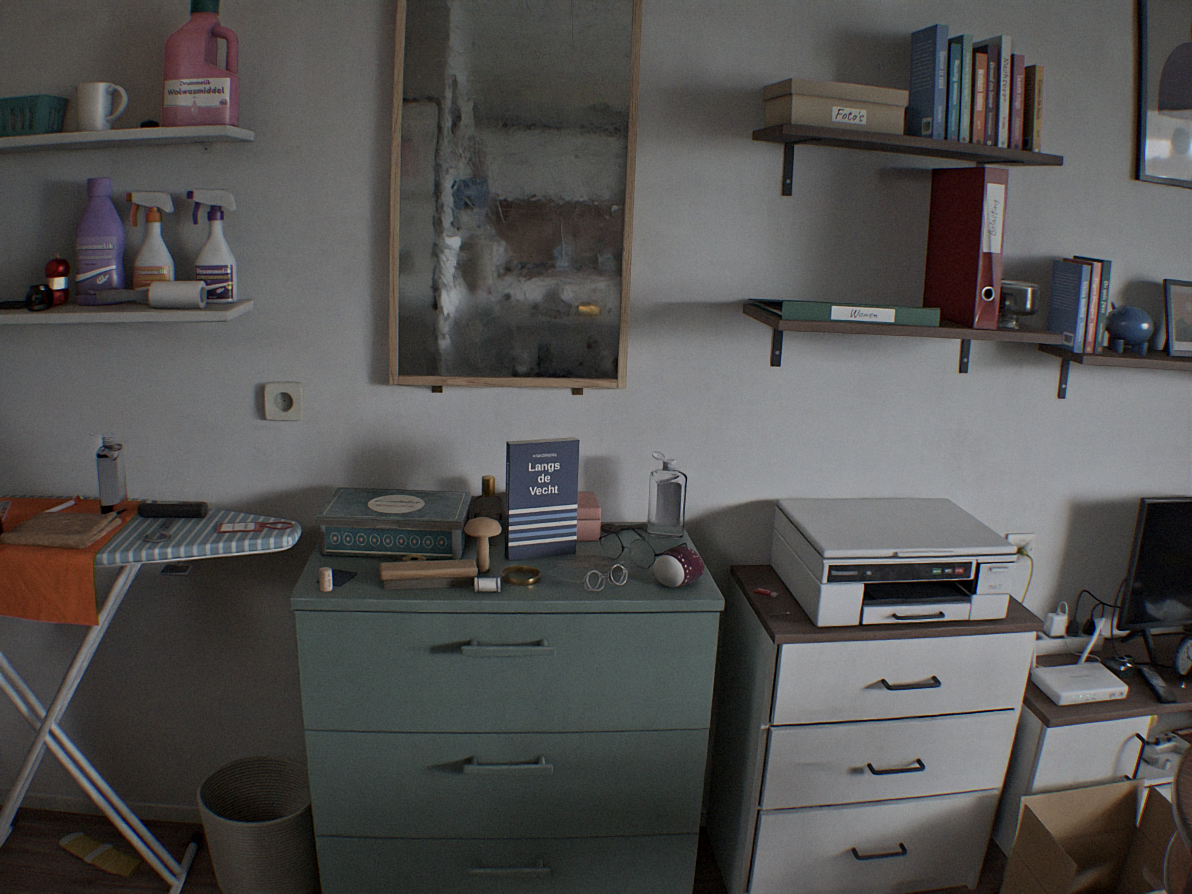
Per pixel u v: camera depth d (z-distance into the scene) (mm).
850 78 1934
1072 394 2156
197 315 1709
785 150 1954
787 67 1917
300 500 2026
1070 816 1905
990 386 2129
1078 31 1952
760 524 2147
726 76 1910
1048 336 1830
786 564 2016
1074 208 2050
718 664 2218
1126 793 1919
